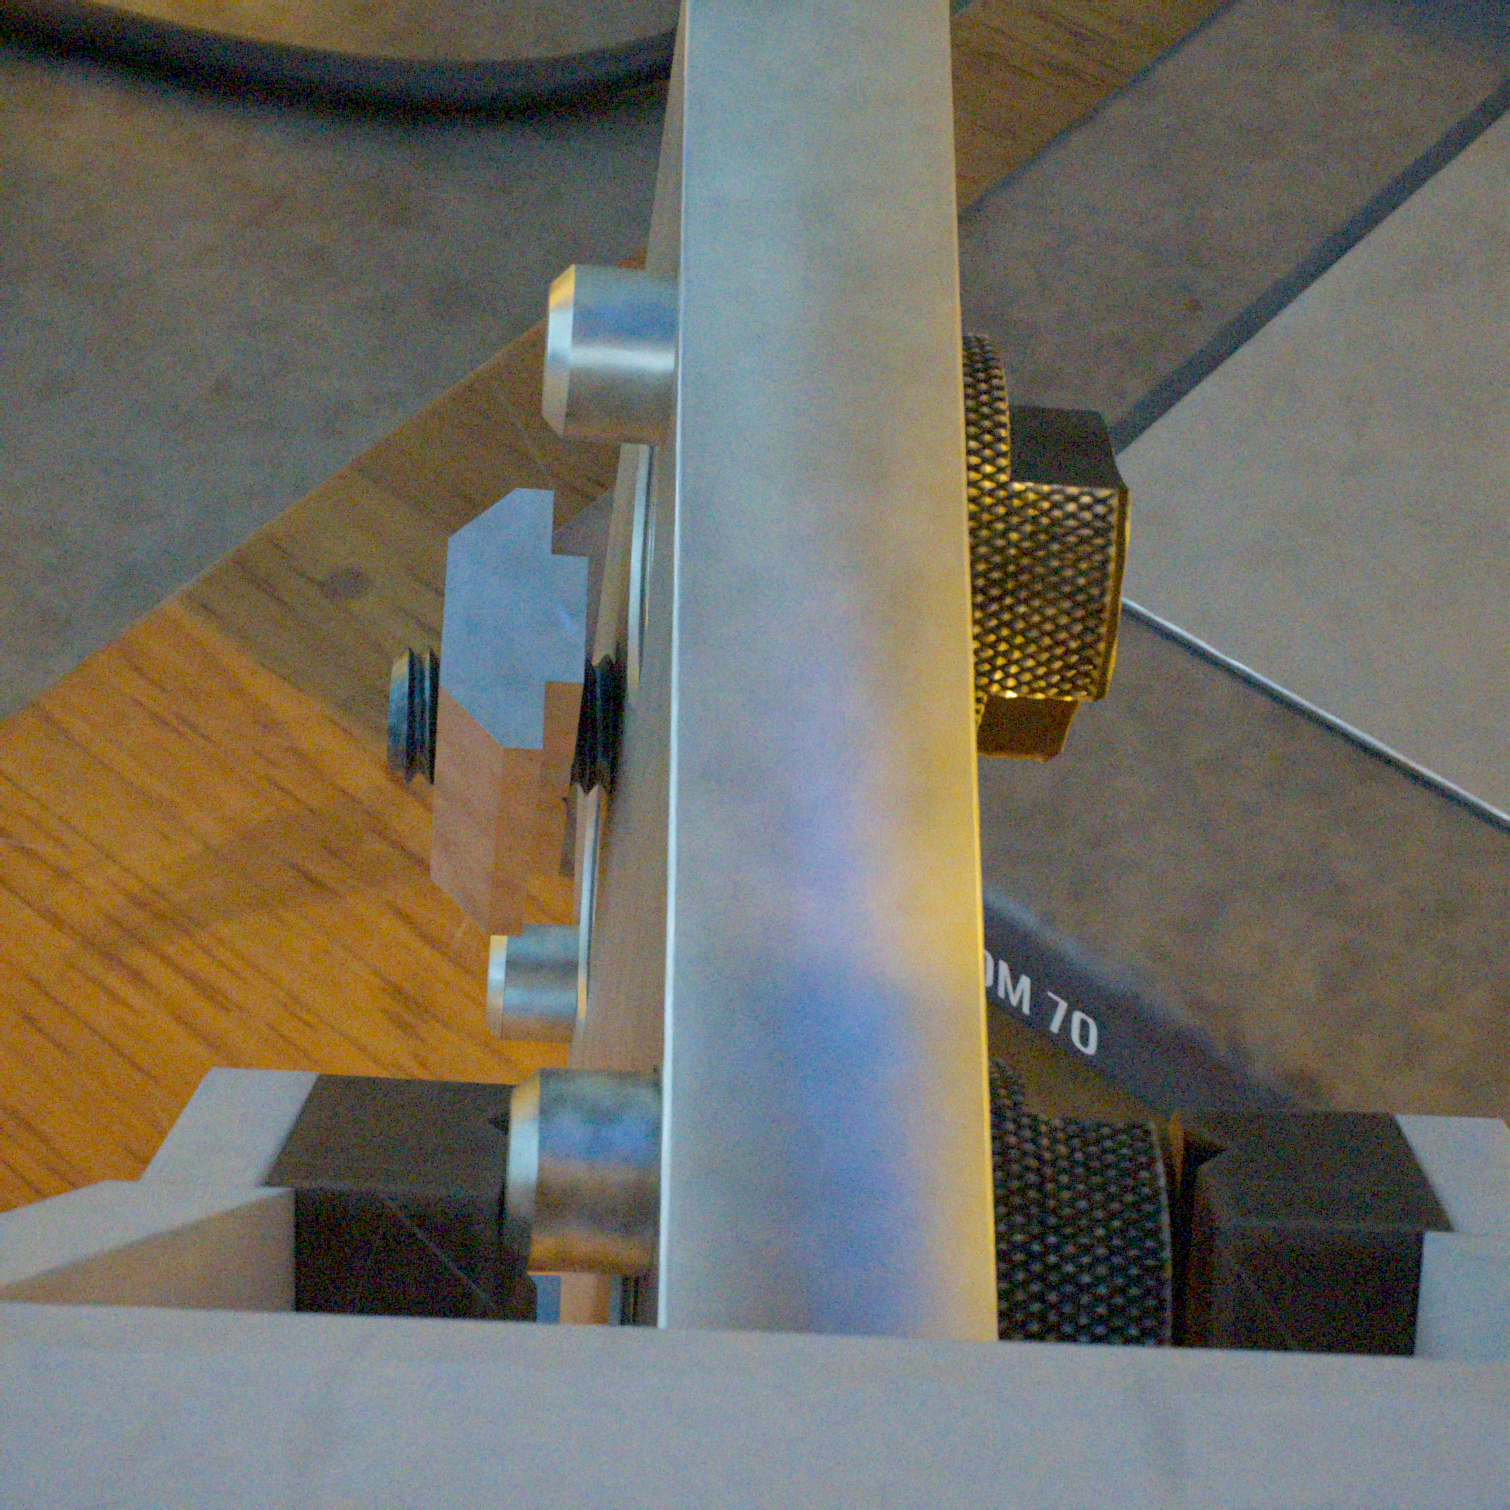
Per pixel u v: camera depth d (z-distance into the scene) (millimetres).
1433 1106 242
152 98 455
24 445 404
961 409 133
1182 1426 79
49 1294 108
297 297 422
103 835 293
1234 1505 75
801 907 120
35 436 406
